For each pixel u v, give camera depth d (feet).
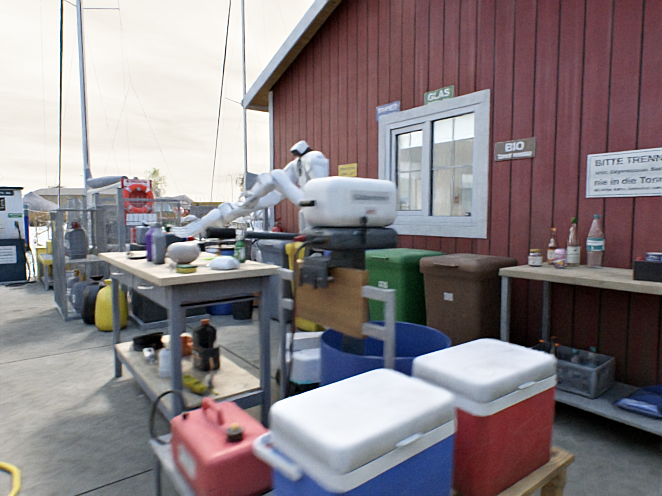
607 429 7.681
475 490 3.746
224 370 8.410
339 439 2.750
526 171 9.710
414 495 3.114
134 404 8.757
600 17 8.383
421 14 11.863
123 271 8.936
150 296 7.333
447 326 9.303
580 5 8.657
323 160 7.638
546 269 8.160
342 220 5.099
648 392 7.809
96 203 19.232
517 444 3.972
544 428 4.241
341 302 5.164
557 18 9.020
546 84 9.265
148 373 8.267
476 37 10.555
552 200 9.284
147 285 7.455
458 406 3.813
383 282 10.743
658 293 6.296
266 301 7.444
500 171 10.215
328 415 3.077
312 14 14.775
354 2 14.025
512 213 10.025
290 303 6.113
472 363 4.127
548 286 9.248
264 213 19.004
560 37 8.991
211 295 6.869
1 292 21.376
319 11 14.497
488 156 10.440
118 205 15.418
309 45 16.139
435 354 4.393
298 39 15.614
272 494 4.334
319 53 15.667
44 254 24.248
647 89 7.834
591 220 8.685
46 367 10.899
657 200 7.794
